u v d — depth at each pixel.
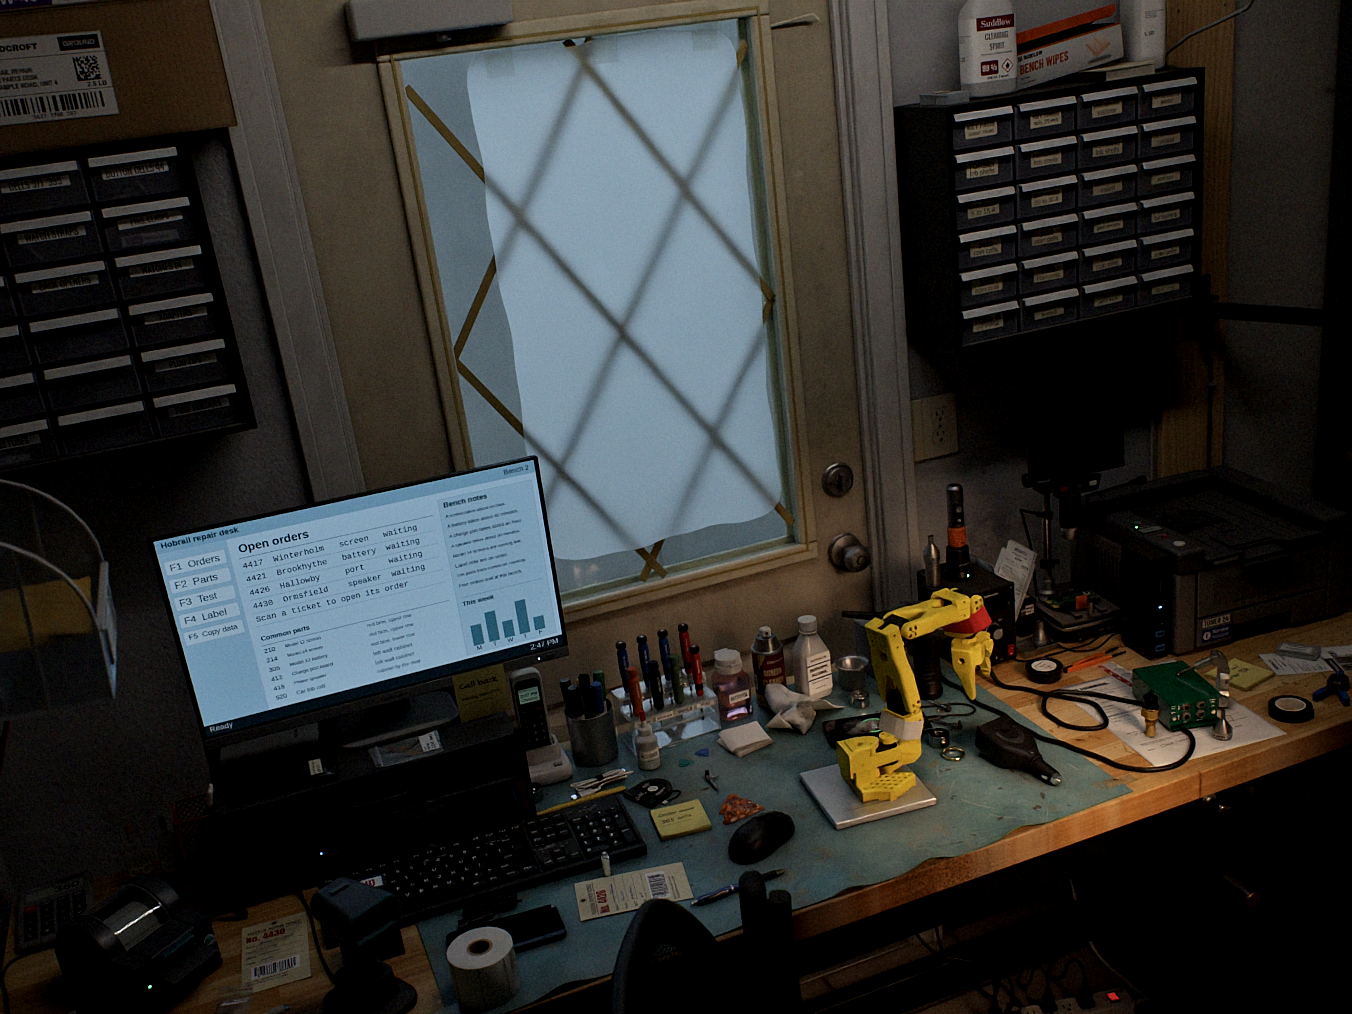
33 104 1.669
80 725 2.082
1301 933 2.748
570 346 2.218
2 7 1.634
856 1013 2.487
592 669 2.414
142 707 2.109
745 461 2.401
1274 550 2.211
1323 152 2.625
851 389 2.435
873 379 2.404
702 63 2.154
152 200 1.891
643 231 2.203
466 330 2.158
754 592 2.489
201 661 1.791
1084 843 1.890
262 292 1.988
